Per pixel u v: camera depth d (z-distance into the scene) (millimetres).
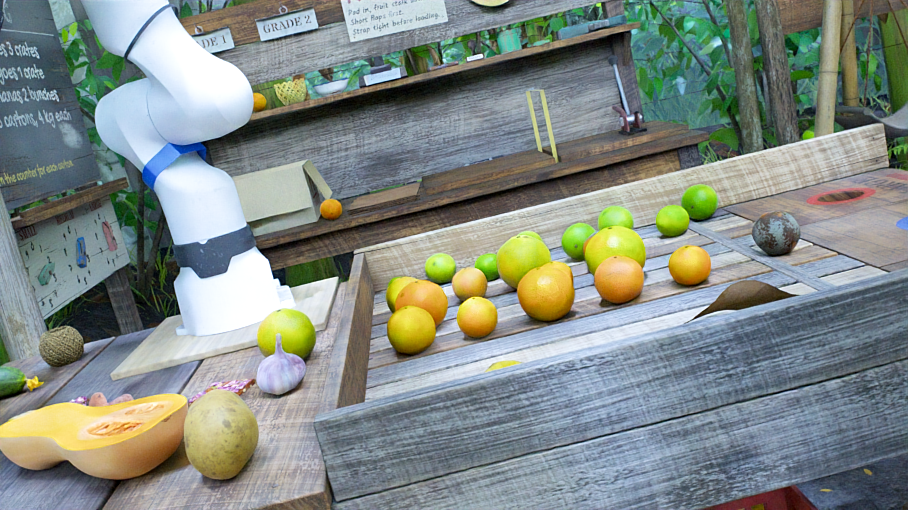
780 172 1511
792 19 3114
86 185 2267
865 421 768
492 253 1504
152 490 809
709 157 4942
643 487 765
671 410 753
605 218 1445
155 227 4262
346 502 749
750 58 3597
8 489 893
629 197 1501
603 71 3050
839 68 3913
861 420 767
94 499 816
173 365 1230
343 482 745
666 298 1099
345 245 2557
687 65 4916
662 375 746
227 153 3015
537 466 754
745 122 3672
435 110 3035
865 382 760
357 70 11237
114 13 1194
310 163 2784
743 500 1182
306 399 959
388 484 748
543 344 1044
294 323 1074
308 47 2914
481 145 3070
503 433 746
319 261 4349
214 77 1229
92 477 874
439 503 755
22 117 1910
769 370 752
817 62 4062
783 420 762
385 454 742
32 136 1942
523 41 8041
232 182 1333
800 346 749
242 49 2900
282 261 2553
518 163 2669
